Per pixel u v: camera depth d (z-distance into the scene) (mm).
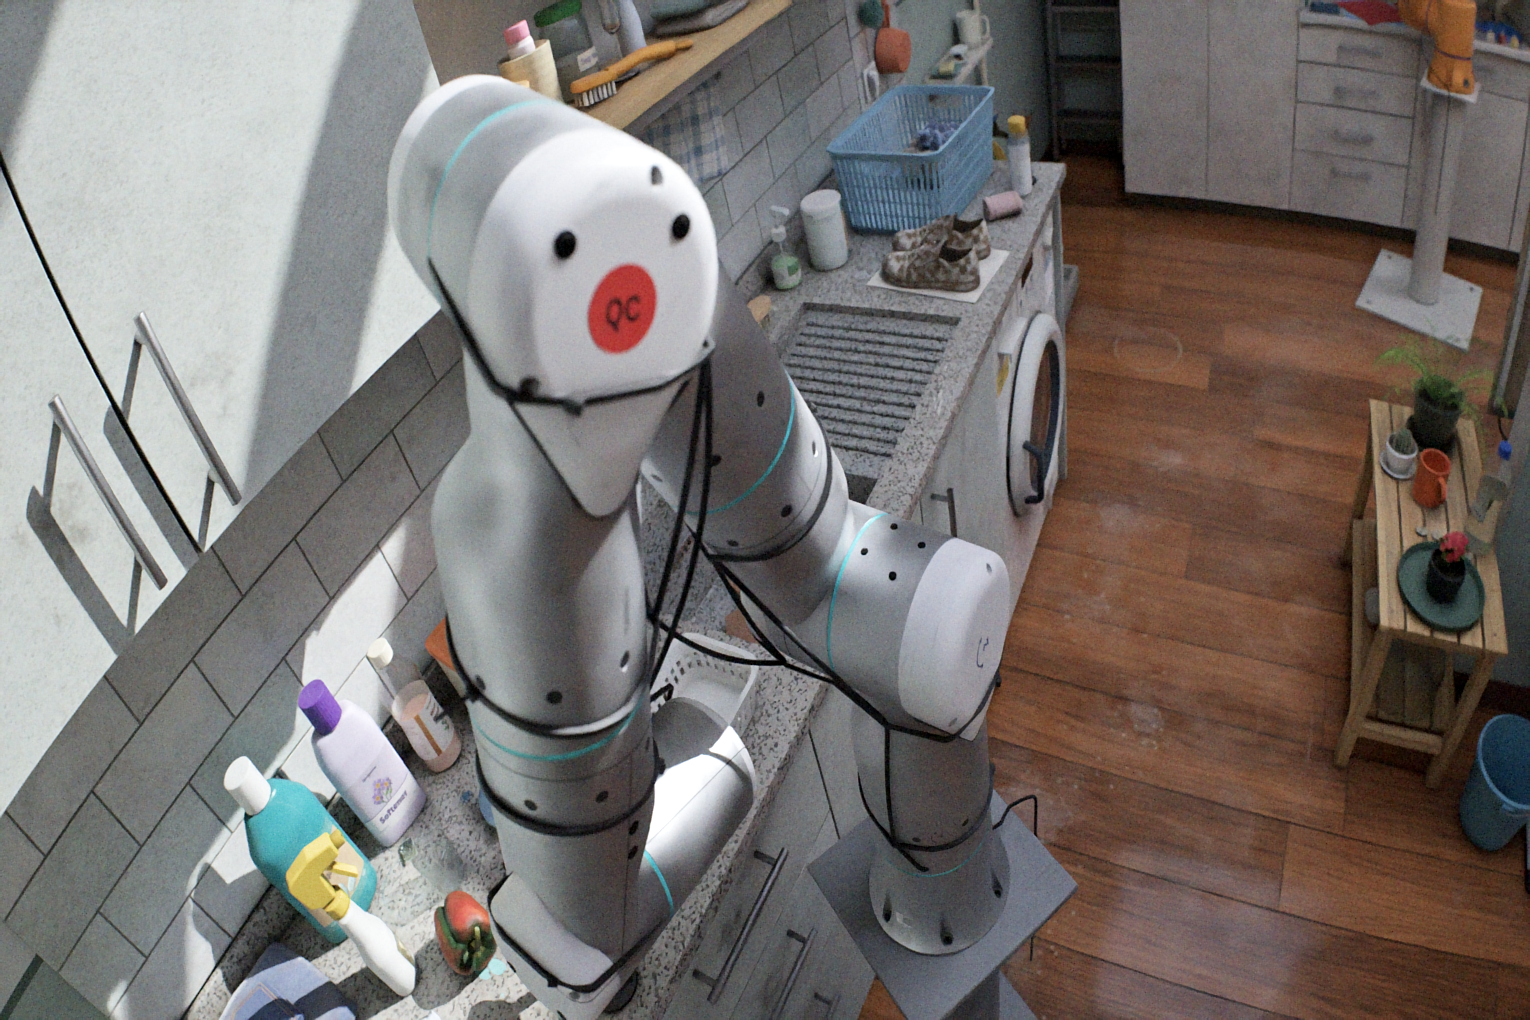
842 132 1963
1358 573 1870
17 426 474
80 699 542
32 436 487
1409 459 1609
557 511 335
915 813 693
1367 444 1870
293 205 678
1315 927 1486
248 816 874
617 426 321
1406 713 1580
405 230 353
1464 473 1599
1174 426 2634
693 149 1529
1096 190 3881
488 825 1082
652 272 302
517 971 520
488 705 383
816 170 2077
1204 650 2040
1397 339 2640
